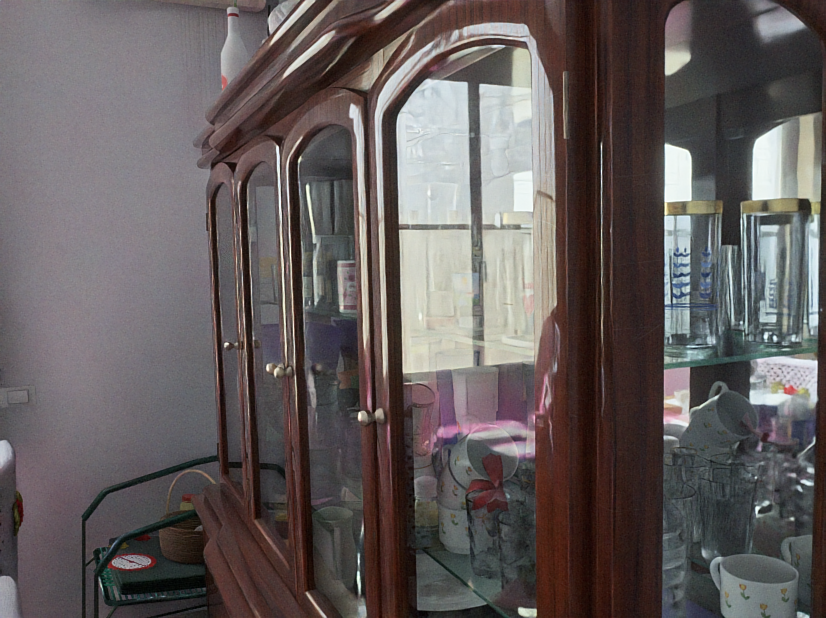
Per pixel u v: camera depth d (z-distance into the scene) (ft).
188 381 9.642
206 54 9.463
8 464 6.854
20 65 8.571
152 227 9.324
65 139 8.830
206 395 9.754
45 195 8.778
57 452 9.021
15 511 6.816
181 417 9.634
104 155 9.027
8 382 8.740
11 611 3.875
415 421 3.780
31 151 8.682
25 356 8.801
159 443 9.536
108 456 9.278
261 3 9.336
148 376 9.423
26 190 8.688
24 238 8.713
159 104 9.260
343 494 6.205
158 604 9.663
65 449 9.058
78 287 9.001
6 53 8.501
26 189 8.687
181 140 9.403
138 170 9.207
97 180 9.012
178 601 9.772
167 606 9.714
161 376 9.492
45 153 8.747
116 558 8.194
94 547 9.276
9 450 7.301
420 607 3.792
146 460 9.480
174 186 9.405
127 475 9.392
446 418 4.549
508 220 2.817
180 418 9.629
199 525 8.940
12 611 3.887
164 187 9.353
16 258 8.690
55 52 8.719
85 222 8.986
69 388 9.033
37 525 8.977
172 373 9.548
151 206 9.302
